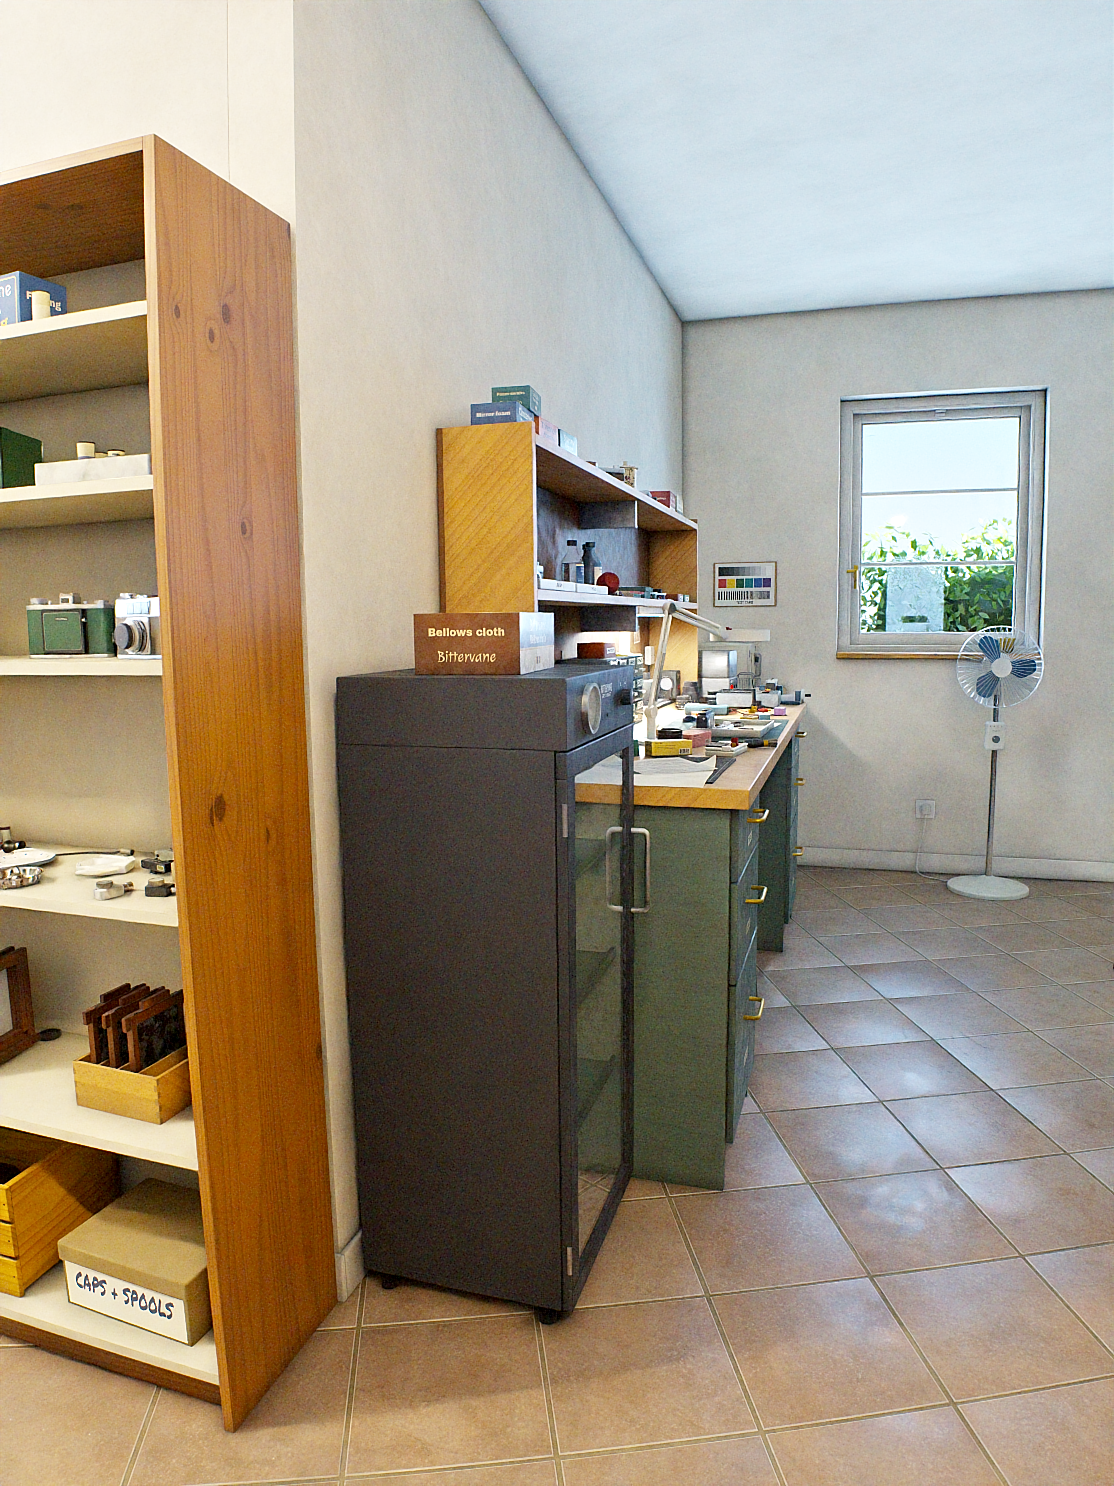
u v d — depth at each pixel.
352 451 1.627
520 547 1.911
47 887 1.403
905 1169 2.024
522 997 1.505
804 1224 1.844
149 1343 1.400
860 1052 2.595
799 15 2.127
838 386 4.314
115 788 1.633
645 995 1.964
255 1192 1.401
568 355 2.787
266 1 1.408
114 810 1.640
